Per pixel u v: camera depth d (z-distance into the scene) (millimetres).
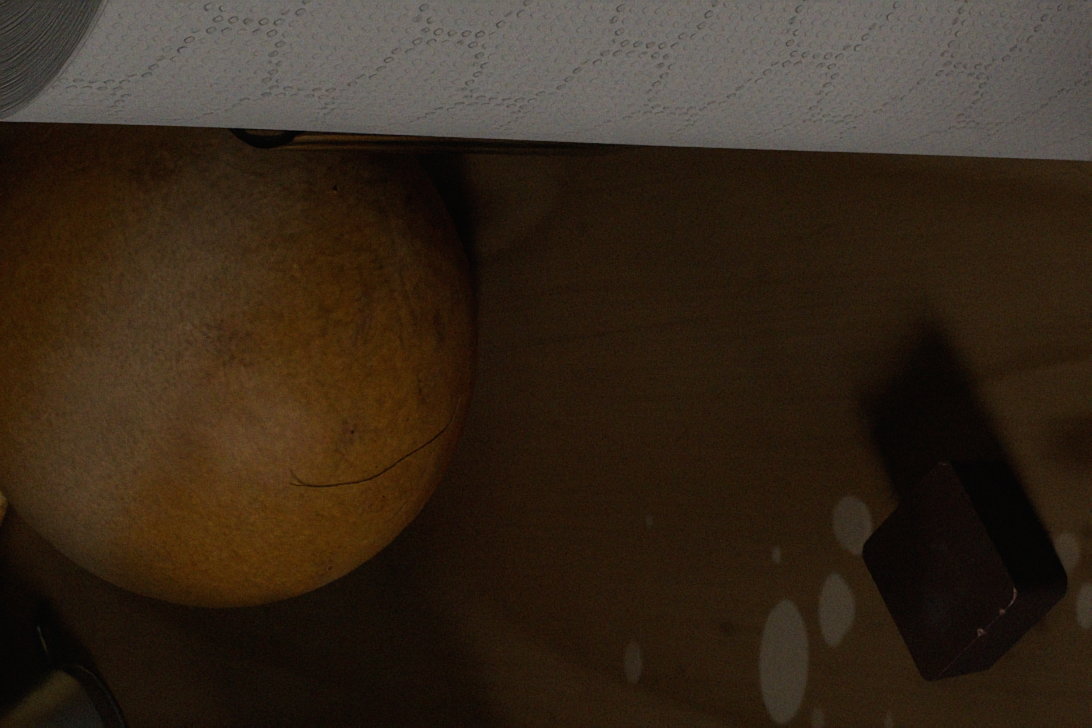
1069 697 498
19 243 609
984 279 514
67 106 329
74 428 606
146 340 594
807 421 558
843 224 548
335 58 333
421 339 610
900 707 536
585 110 367
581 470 625
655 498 601
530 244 640
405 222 611
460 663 669
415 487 628
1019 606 491
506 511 650
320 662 726
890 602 515
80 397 603
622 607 613
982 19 381
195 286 592
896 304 535
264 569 625
